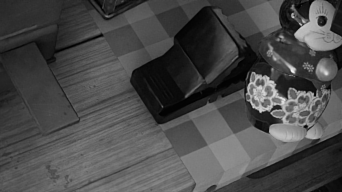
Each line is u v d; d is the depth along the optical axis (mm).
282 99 552
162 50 768
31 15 672
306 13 539
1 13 651
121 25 775
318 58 550
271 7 812
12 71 684
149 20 782
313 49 550
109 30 770
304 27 541
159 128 727
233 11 803
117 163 704
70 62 747
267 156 740
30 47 698
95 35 767
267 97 555
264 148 732
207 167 714
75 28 766
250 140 734
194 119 736
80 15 774
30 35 697
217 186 737
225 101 750
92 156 703
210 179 714
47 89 680
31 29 695
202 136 729
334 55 563
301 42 550
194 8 797
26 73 685
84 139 710
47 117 668
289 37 553
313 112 562
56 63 744
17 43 694
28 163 691
